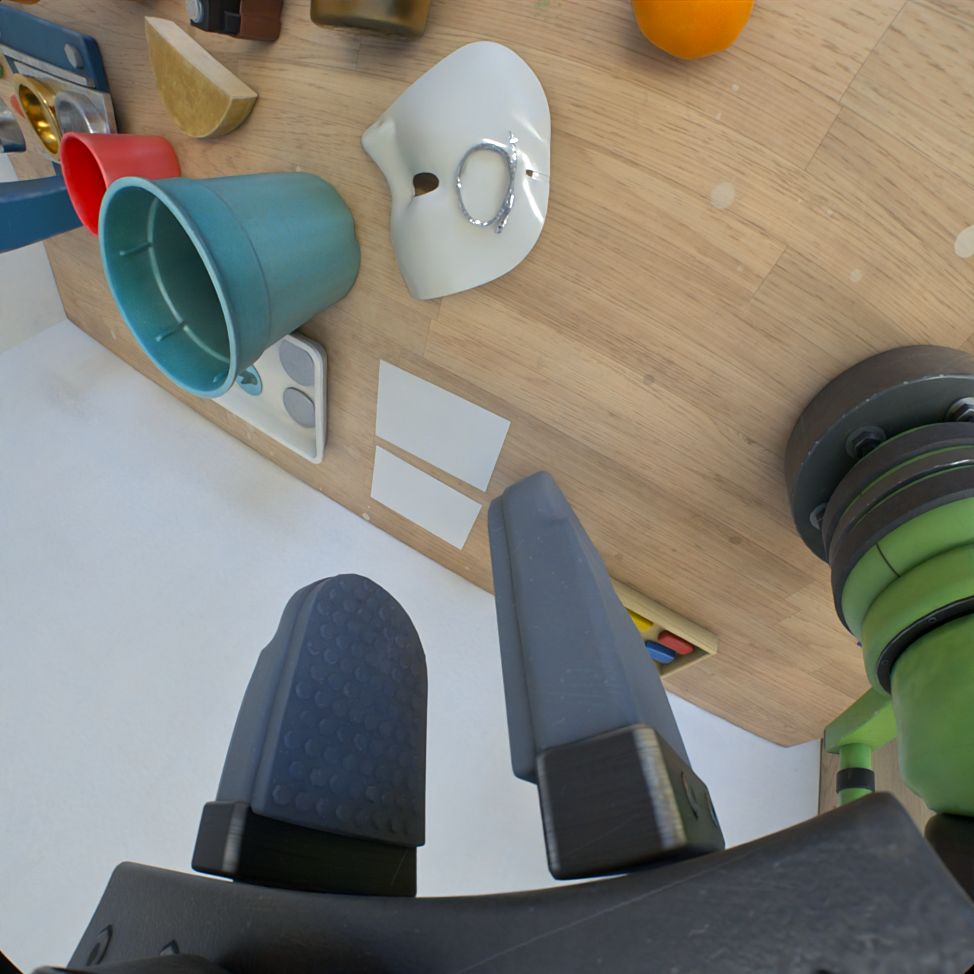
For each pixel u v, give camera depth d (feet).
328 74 0.795
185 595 1.542
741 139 0.609
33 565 1.345
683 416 1.019
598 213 0.809
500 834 1.337
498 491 1.488
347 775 0.201
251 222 0.758
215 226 0.677
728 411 0.958
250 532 1.812
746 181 0.653
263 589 1.671
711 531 1.202
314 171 0.985
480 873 1.231
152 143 1.001
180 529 1.707
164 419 2.039
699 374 0.935
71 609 1.321
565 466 1.287
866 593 0.581
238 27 0.654
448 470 1.523
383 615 0.297
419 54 0.710
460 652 1.759
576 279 0.920
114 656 1.294
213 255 0.673
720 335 0.859
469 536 1.738
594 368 1.043
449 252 0.842
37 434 1.702
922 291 0.603
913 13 0.395
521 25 0.613
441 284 0.898
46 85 0.970
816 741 1.903
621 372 1.019
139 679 1.284
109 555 1.517
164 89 0.854
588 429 1.167
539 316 1.016
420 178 0.903
